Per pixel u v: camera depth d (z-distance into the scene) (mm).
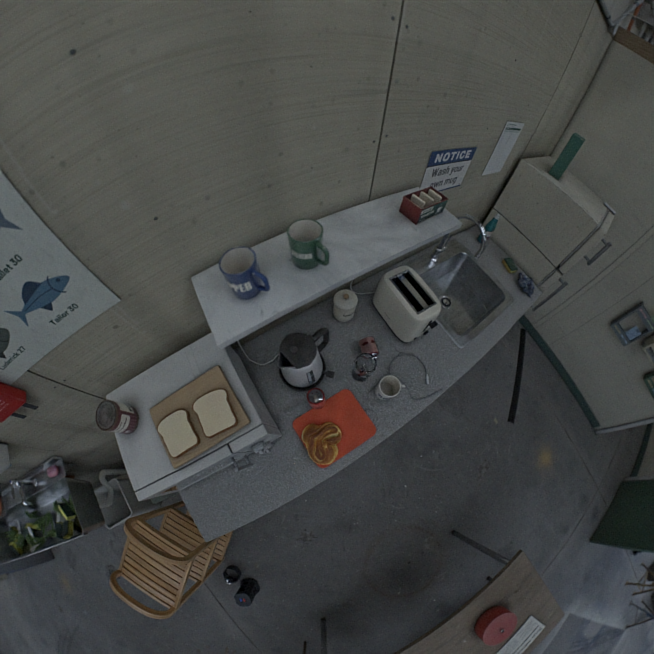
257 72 280
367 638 953
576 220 857
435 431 1708
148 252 441
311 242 504
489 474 1547
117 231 358
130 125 238
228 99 298
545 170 932
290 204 580
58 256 294
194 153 345
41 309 325
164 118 264
